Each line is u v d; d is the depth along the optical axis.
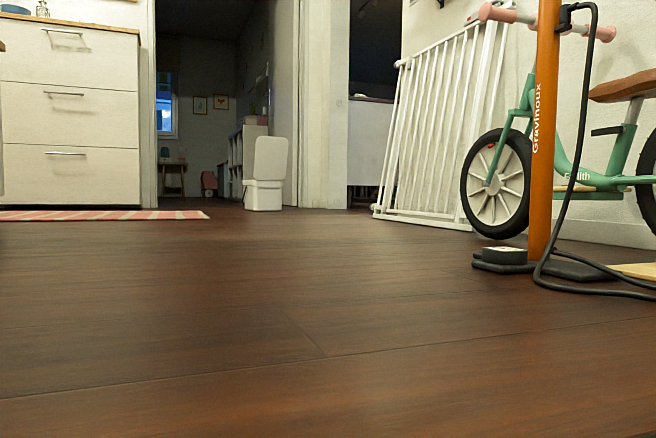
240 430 0.243
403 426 0.249
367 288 0.600
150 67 2.849
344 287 0.604
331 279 0.657
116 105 2.569
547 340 0.398
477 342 0.390
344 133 3.149
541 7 0.748
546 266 0.717
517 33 1.448
